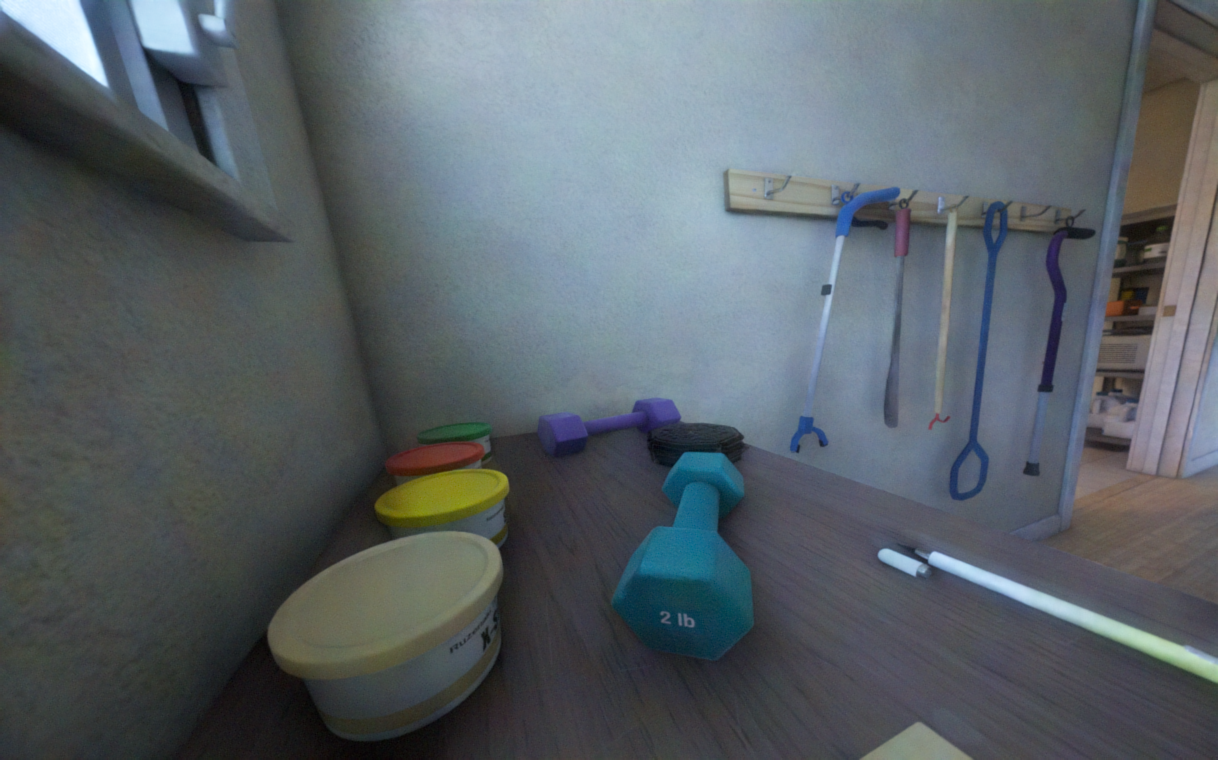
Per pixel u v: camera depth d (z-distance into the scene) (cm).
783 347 74.9
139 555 14.6
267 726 13.5
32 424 11.9
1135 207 209.6
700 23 58.6
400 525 21.0
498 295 54.7
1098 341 116.5
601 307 60.4
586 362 61.0
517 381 57.7
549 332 58.2
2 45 10.1
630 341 63.2
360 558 17.0
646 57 56.6
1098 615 15.3
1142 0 97.1
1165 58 125.9
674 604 14.8
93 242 15.1
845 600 18.0
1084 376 117.6
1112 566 110.4
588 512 28.9
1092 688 13.1
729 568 15.9
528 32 50.7
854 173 74.1
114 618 13.2
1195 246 148.6
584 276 58.7
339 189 46.3
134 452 15.2
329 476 32.9
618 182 58.2
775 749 11.8
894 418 83.2
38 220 13.2
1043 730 11.9
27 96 11.5
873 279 80.6
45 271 13.1
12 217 12.4
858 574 19.8
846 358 81.6
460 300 53.1
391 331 50.7
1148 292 210.5
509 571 22.0
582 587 20.1
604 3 53.4
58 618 11.6
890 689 13.5
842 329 79.8
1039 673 13.7
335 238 46.9
